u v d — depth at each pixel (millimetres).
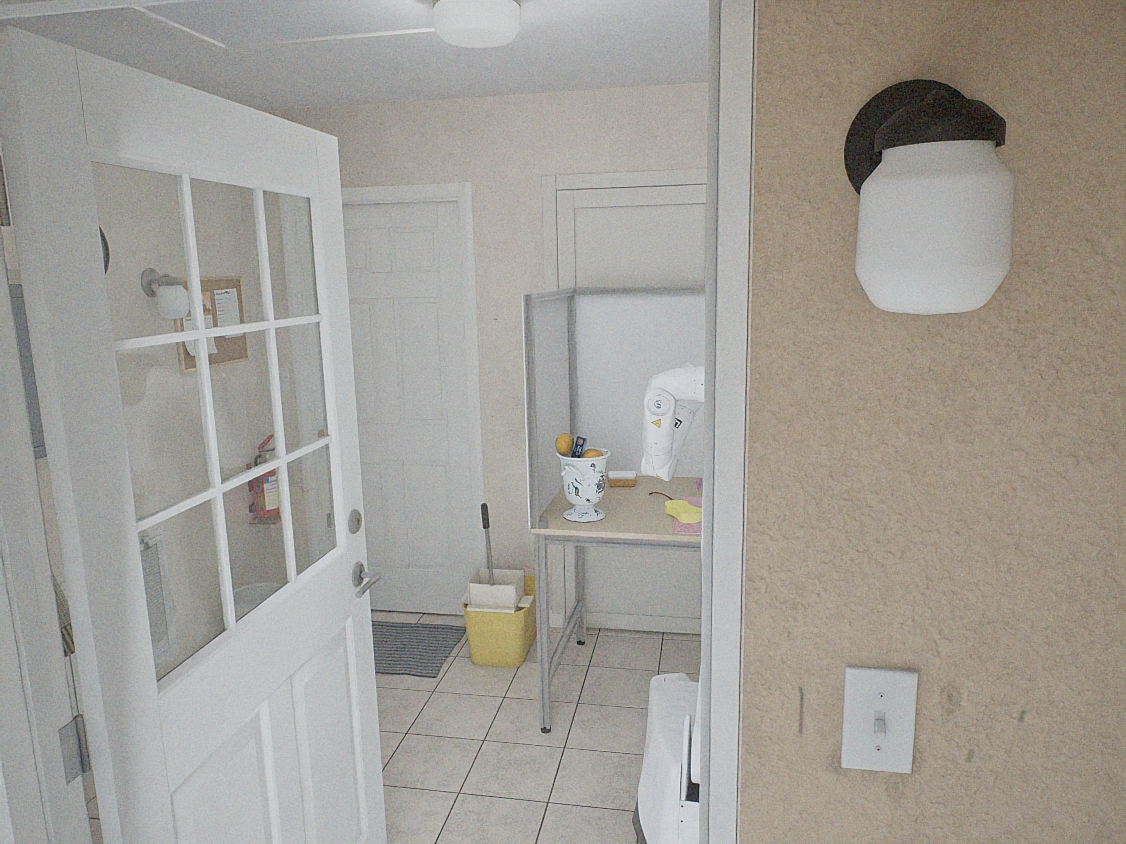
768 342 769
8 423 1040
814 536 796
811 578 804
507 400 3669
